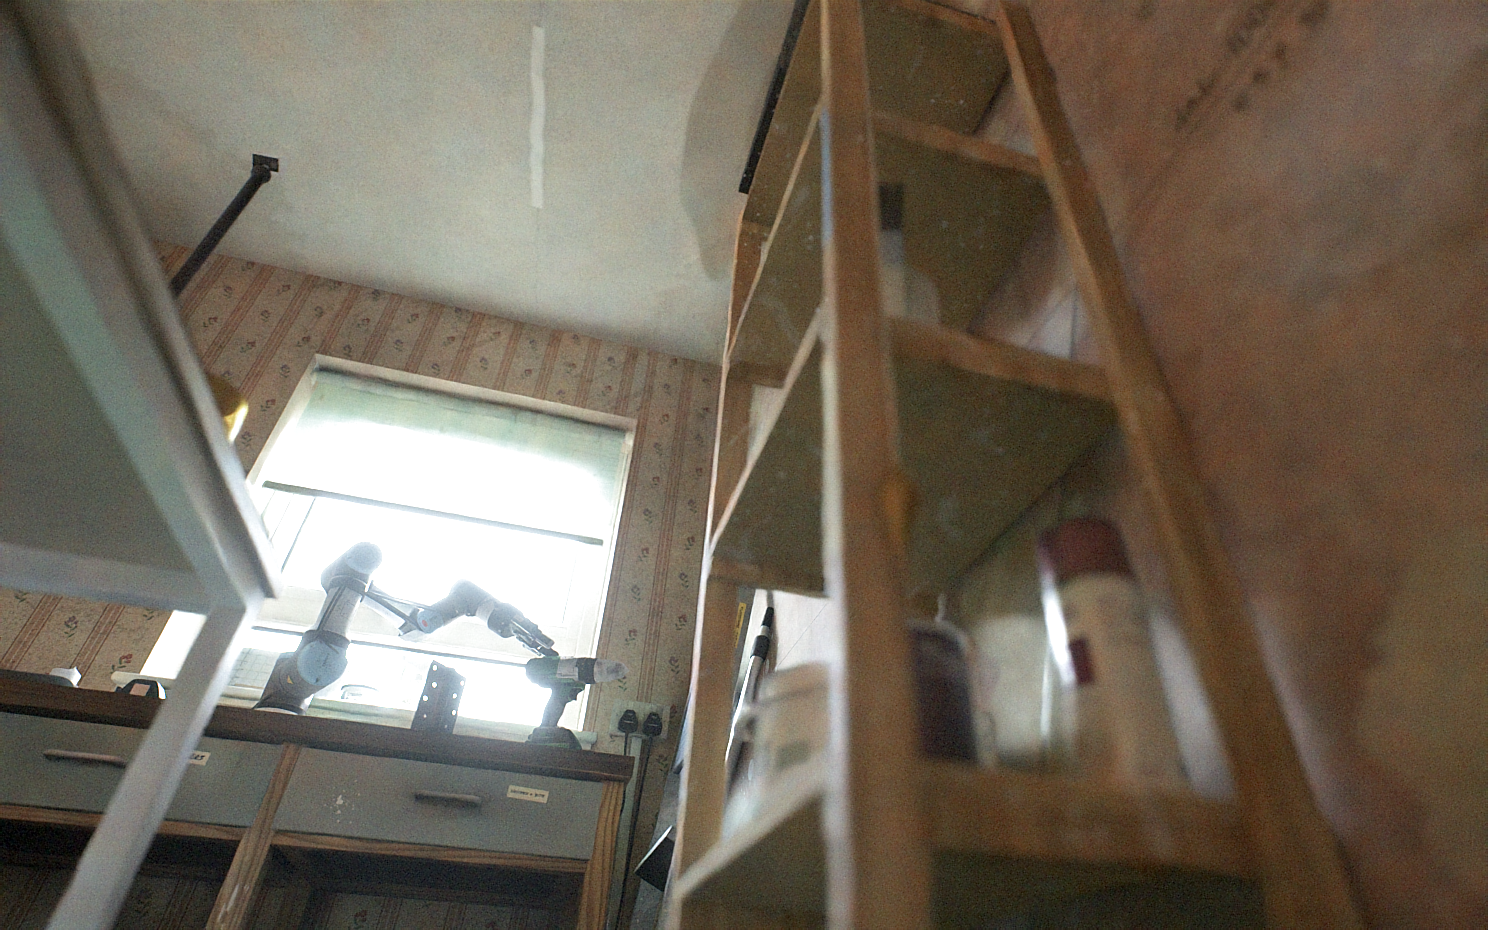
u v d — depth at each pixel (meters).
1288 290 0.565
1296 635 0.502
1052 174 0.836
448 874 1.577
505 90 2.142
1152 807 0.447
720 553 0.919
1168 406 0.640
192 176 2.389
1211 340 0.629
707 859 0.628
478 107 2.183
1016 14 1.066
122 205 0.513
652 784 2.009
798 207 0.925
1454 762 0.401
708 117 2.181
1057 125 0.895
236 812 1.310
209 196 2.443
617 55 2.057
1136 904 0.584
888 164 0.877
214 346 2.407
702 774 0.791
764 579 0.924
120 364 0.566
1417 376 0.461
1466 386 0.434
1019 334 0.936
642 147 2.259
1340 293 0.523
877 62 1.110
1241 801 0.460
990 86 1.131
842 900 0.361
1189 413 0.636
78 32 2.062
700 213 2.425
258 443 2.261
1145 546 0.653
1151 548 0.646
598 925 1.357
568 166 2.315
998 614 0.853
